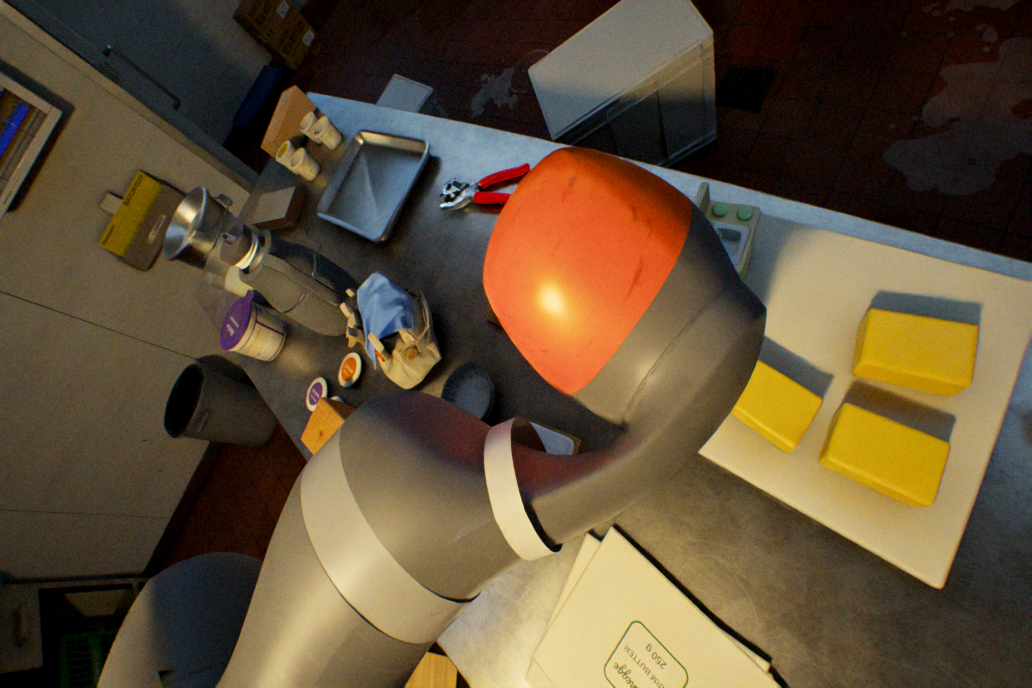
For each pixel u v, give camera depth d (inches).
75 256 69.54
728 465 19.99
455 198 36.22
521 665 22.40
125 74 75.39
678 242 7.83
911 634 15.67
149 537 95.54
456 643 24.50
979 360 16.54
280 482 88.09
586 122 55.95
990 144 46.04
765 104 61.05
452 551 8.26
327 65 141.27
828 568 17.53
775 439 18.30
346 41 139.80
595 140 58.70
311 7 160.99
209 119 149.87
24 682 65.75
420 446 8.53
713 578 19.47
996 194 44.47
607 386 8.58
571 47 60.41
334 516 8.37
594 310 7.99
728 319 7.64
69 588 81.63
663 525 21.20
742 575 18.96
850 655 16.35
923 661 15.29
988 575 15.11
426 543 8.13
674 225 7.91
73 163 65.44
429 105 75.38
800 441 18.83
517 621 23.22
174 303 83.59
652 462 7.99
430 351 30.20
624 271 7.73
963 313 17.23
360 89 123.69
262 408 91.60
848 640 16.52
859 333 18.47
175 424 83.90
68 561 84.20
